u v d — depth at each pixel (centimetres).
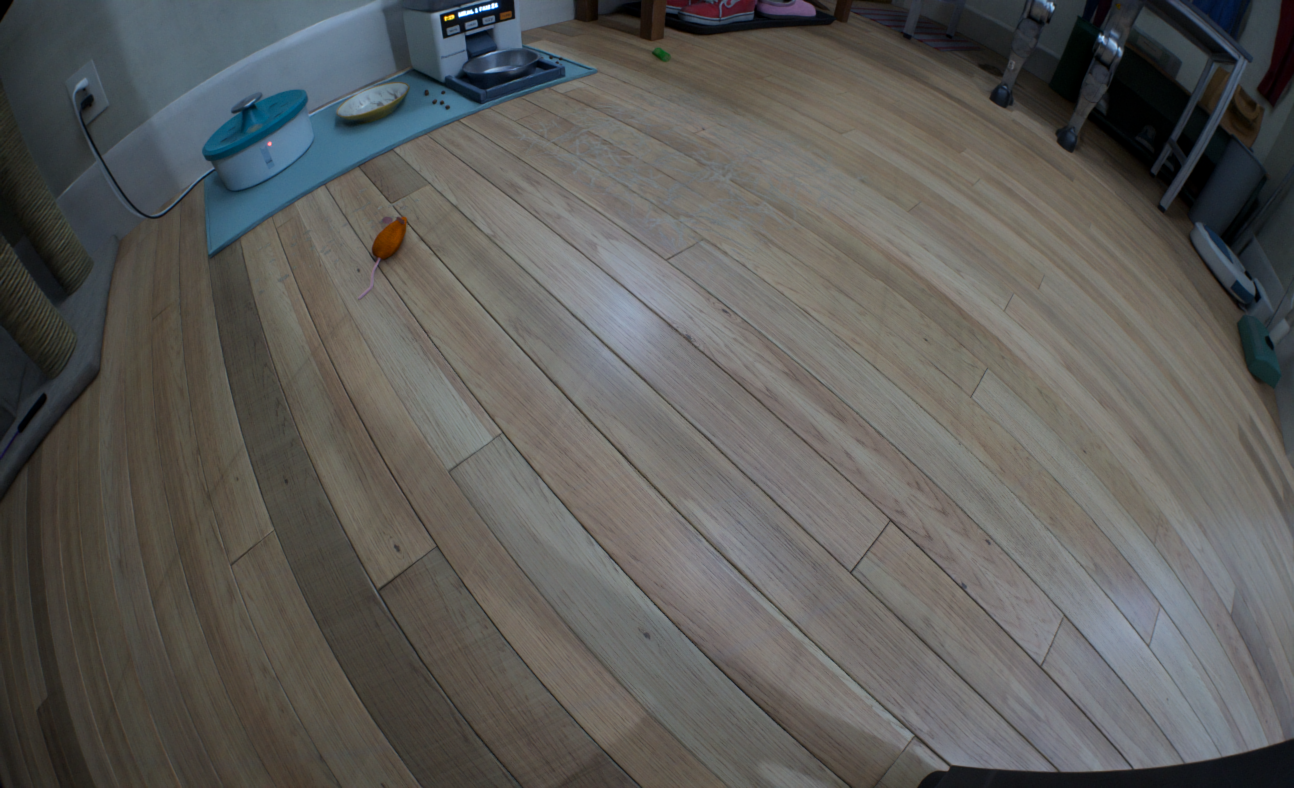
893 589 32.0
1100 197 78.7
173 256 48.3
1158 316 55.8
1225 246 74.6
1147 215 83.1
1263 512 34.8
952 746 25.2
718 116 67.8
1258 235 75.0
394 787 22.4
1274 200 62.2
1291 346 47.9
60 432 31.0
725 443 37.7
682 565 32.5
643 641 29.6
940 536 34.2
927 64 109.5
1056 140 94.4
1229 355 55.4
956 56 128.5
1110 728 23.7
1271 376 47.9
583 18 96.9
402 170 56.8
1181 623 27.9
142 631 23.2
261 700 23.5
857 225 54.6
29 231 26.5
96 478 29.4
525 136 61.5
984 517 35.1
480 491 34.3
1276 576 28.2
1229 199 76.0
